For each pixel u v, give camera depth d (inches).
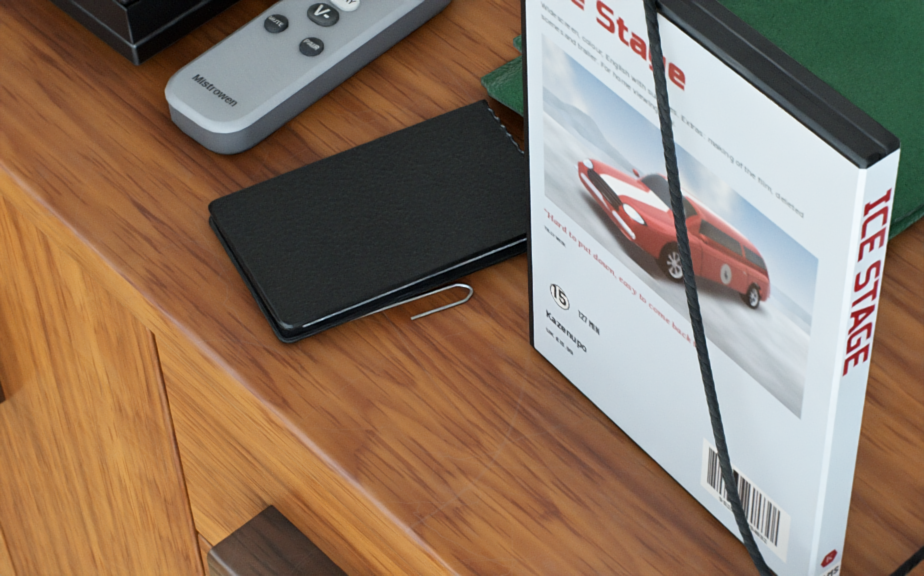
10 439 41.37
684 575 28.05
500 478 29.11
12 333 37.65
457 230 31.36
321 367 30.42
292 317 30.42
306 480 30.75
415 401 29.98
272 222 31.62
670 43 23.86
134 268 31.71
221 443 32.60
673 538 28.41
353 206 31.75
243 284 31.44
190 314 31.11
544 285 29.20
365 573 30.94
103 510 39.18
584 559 28.25
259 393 30.19
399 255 31.09
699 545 28.33
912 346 30.30
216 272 31.60
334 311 30.52
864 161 22.14
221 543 31.93
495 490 28.99
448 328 30.79
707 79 23.62
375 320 30.93
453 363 30.39
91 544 40.98
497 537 28.52
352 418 29.84
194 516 35.42
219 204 31.89
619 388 28.90
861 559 28.11
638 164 25.68
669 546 28.34
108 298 32.98
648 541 28.40
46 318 35.78
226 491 33.58
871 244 23.16
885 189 22.66
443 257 31.04
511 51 34.32
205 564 36.33
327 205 31.79
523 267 31.46
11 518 44.49
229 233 31.51
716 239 25.09
